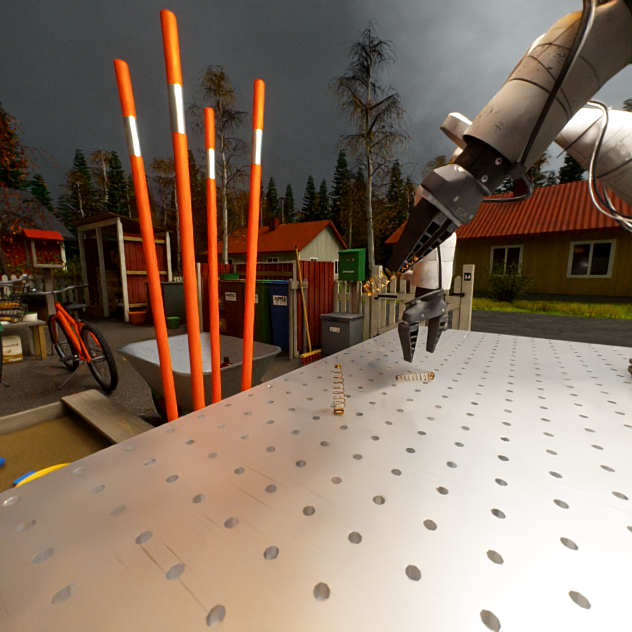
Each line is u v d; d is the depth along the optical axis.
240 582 0.218
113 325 5.667
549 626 0.195
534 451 0.381
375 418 0.465
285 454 0.371
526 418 0.468
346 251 3.702
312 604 0.204
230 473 0.334
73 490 0.310
